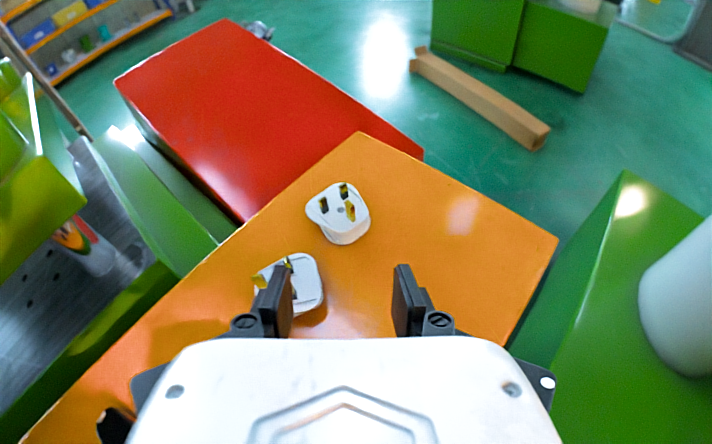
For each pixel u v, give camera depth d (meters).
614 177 1.271
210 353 0.079
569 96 1.666
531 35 1.569
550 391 0.086
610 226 0.583
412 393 0.067
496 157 1.408
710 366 0.326
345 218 0.271
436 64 1.746
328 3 2.931
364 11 2.675
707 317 0.312
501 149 1.436
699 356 0.336
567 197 1.235
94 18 3.127
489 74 1.843
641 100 1.624
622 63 1.922
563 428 0.389
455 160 1.419
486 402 0.063
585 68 1.462
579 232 0.862
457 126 1.558
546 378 0.091
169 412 0.060
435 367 0.075
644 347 0.430
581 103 1.619
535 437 0.053
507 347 0.928
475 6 1.657
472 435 0.055
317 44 2.298
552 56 1.564
